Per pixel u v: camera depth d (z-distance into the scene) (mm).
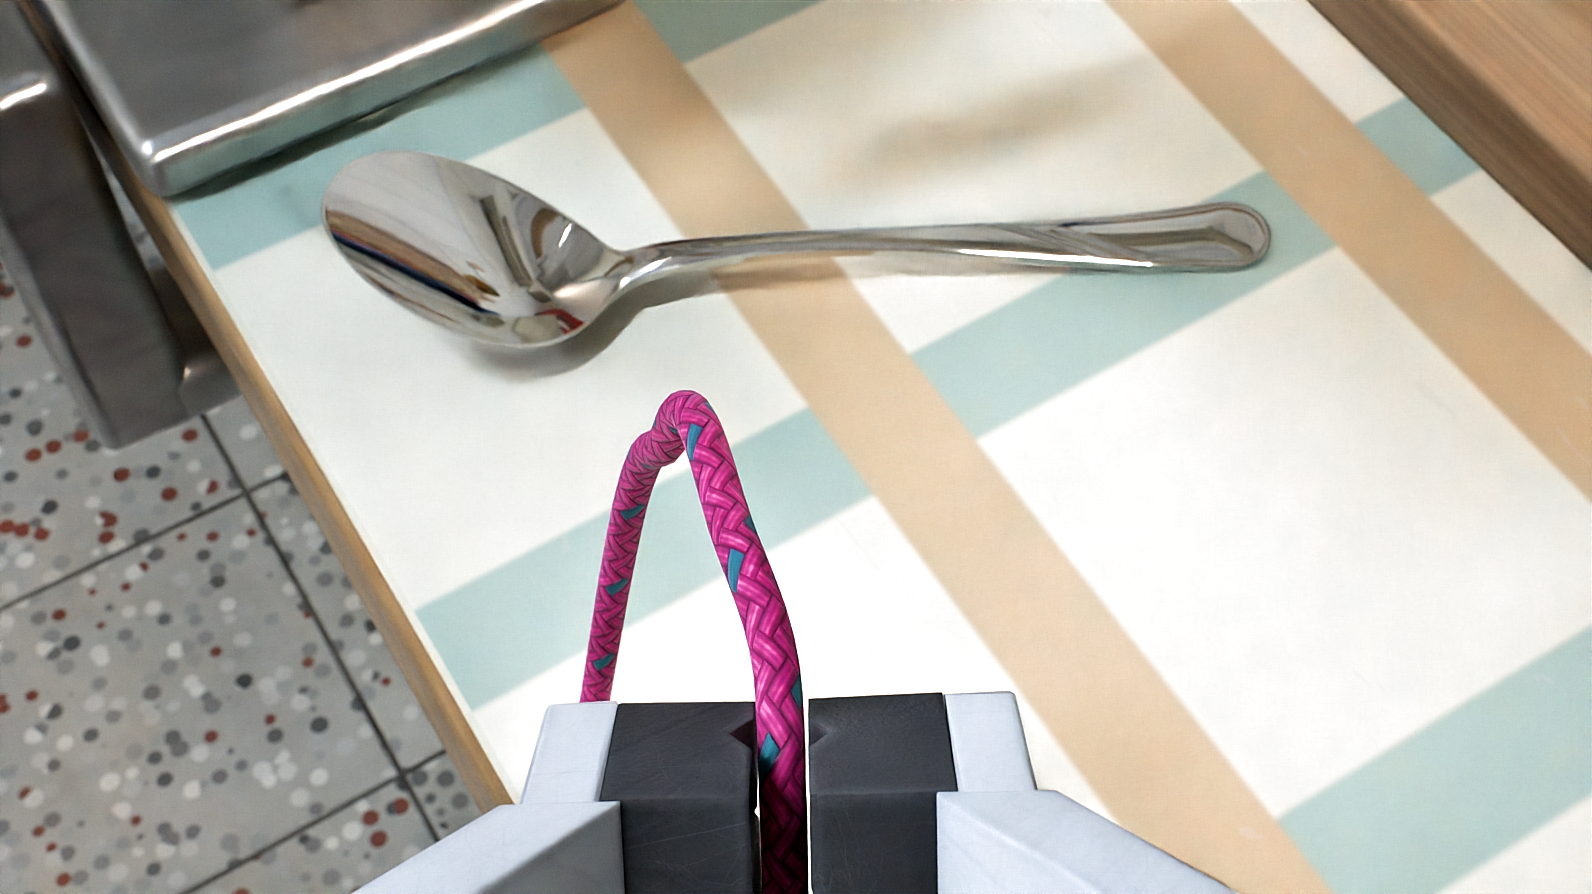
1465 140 326
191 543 1153
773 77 337
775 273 315
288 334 308
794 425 300
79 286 352
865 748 135
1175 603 285
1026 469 296
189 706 1100
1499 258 318
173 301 390
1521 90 315
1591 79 316
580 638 280
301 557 1149
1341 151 329
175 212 320
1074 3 346
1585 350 309
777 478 295
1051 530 291
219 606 1132
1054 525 291
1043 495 294
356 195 294
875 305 312
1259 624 283
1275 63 339
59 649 1117
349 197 293
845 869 131
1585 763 273
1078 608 284
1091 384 304
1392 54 333
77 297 353
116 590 1137
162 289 392
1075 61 339
